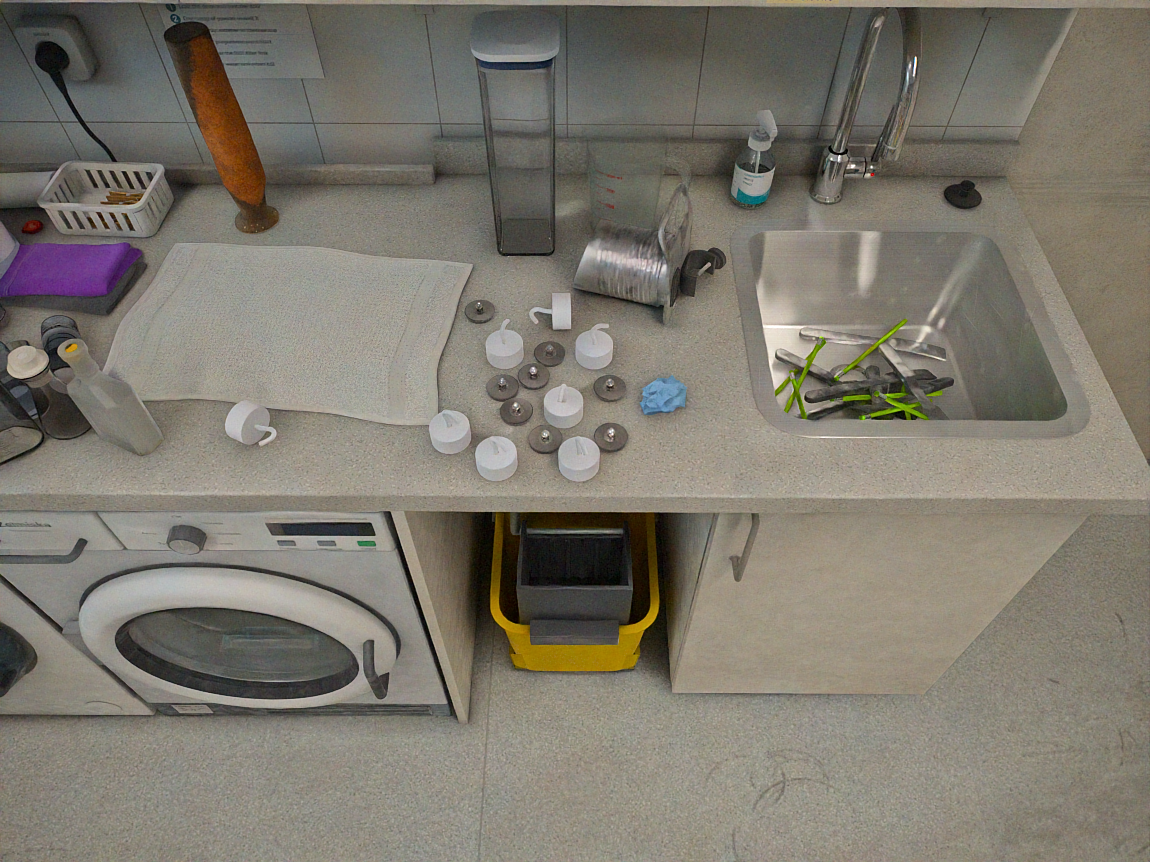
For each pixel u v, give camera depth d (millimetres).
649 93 1294
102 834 1630
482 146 1346
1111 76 1281
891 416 1322
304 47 1236
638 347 1157
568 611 1505
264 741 1738
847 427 1072
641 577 1697
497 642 1869
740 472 1032
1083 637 1881
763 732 1752
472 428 1071
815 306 1422
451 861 1604
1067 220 1497
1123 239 1531
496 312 1196
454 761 1715
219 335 1162
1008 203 1348
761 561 1263
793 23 1207
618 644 1610
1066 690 1808
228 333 1165
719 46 1235
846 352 1420
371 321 1179
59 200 1320
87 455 1044
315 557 1206
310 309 1192
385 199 1348
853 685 1663
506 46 1015
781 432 1069
